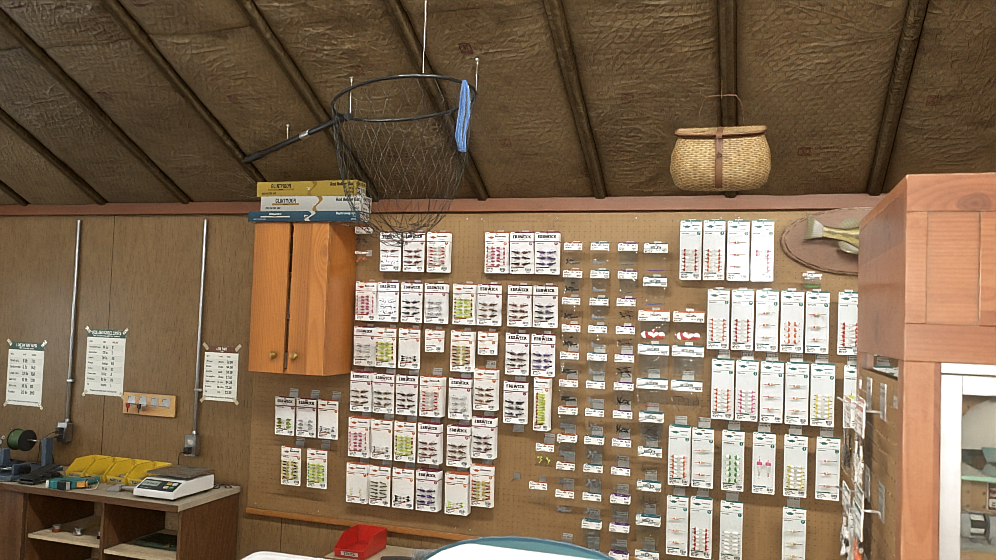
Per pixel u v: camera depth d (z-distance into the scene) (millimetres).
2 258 4904
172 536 4176
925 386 1046
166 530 4390
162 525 4406
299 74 3356
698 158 2842
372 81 2871
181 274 4488
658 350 3554
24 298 4834
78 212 4700
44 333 4772
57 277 4763
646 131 3285
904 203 1078
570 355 3667
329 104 3494
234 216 4398
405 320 3957
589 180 3667
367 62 3216
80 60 3521
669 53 2892
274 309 3922
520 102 3265
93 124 3945
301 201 3886
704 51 2856
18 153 4310
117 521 4091
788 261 3475
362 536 3981
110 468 4301
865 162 3226
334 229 3899
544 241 3743
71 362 4677
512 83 3176
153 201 4522
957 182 1047
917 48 2696
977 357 1030
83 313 4689
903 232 1080
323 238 3857
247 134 3781
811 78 2876
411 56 3118
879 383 1259
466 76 3189
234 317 4365
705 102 3074
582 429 3717
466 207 3946
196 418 4390
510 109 3315
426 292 3922
